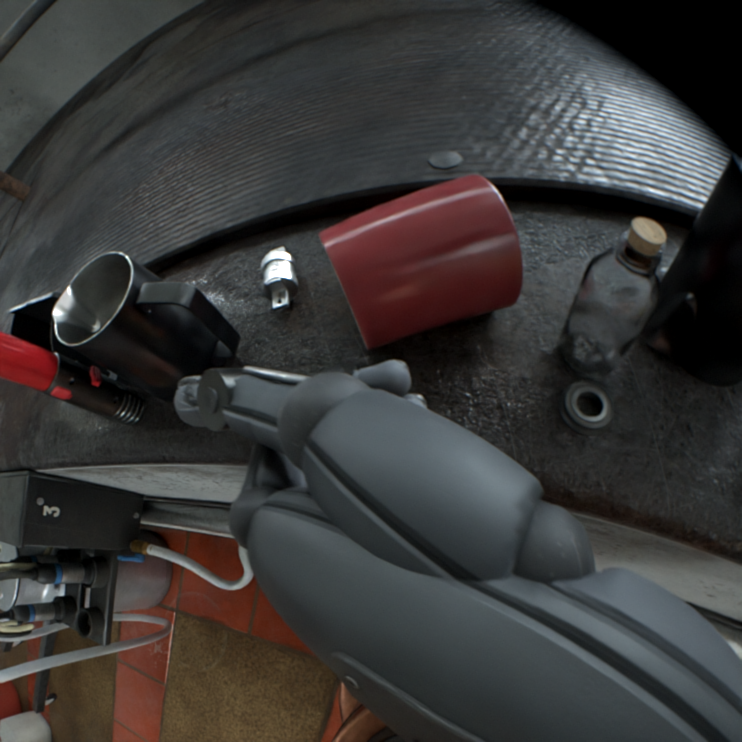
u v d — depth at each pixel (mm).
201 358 241
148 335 202
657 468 106
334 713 991
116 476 473
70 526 578
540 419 143
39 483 504
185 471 357
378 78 101
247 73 161
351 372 75
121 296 223
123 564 1097
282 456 71
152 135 258
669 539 117
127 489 652
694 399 82
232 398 63
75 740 1876
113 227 308
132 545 700
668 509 107
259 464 70
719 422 74
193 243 244
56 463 432
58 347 252
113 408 290
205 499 633
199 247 248
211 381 65
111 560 747
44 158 482
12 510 518
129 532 698
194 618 1268
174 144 239
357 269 125
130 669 1503
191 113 217
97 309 223
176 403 82
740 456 69
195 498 644
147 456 329
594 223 82
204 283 261
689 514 98
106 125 320
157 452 317
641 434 108
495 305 123
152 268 284
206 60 181
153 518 715
